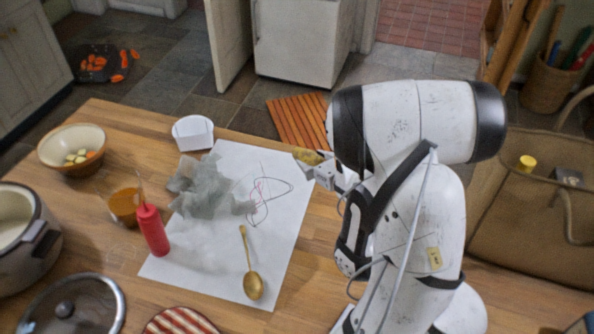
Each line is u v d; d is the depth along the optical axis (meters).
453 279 0.517
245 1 3.123
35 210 1.025
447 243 0.474
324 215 1.229
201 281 1.079
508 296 1.062
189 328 0.970
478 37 3.725
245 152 1.403
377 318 0.563
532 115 2.989
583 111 3.027
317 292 1.063
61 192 1.276
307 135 2.761
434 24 3.877
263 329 0.997
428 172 0.451
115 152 1.397
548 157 1.053
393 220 0.478
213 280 1.082
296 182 1.315
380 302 0.555
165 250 1.115
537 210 0.927
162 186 1.298
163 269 1.101
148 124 1.495
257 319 1.013
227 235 1.177
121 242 1.157
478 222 1.040
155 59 3.419
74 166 1.222
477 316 0.624
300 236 1.178
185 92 3.122
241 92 3.131
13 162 2.610
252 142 1.438
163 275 1.090
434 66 3.400
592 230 0.922
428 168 0.453
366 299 0.588
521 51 2.218
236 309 1.030
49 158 1.293
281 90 3.154
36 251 1.004
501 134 0.487
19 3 2.478
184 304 1.037
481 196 0.998
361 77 3.282
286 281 1.083
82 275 1.076
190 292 1.059
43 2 3.611
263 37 2.946
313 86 3.148
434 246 0.472
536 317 1.026
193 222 1.205
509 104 3.073
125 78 3.234
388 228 0.488
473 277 1.098
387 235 0.493
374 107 0.495
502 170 0.921
